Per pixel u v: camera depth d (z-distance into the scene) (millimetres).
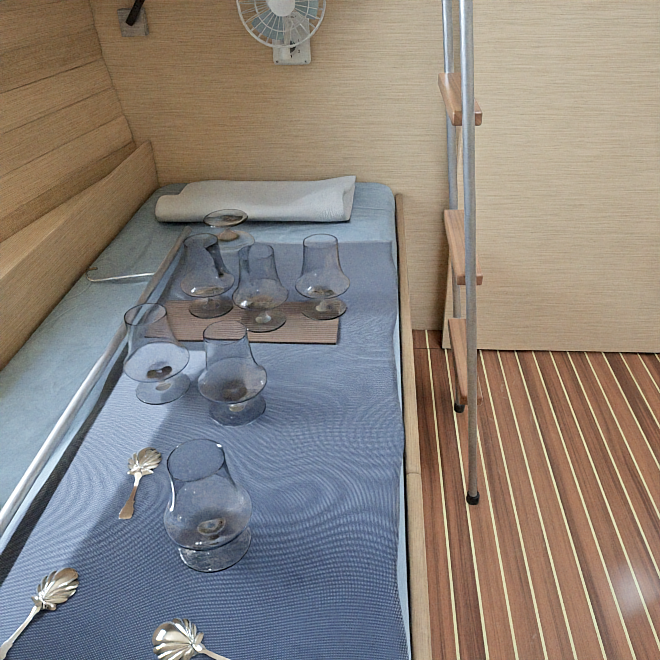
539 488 1333
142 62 1482
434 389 1629
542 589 1129
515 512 1281
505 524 1256
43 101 1289
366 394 857
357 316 1029
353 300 1074
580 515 1268
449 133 1157
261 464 752
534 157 1433
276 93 1501
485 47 1305
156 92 1522
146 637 569
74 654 556
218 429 806
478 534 1238
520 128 1398
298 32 1391
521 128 1397
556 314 1675
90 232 1270
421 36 1402
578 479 1350
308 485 721
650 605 1092
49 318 1065
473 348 1073
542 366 1698
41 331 1030
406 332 1068
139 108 1548
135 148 1600
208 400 857
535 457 1411
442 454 1429
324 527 669
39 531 674
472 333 1054
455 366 1244
